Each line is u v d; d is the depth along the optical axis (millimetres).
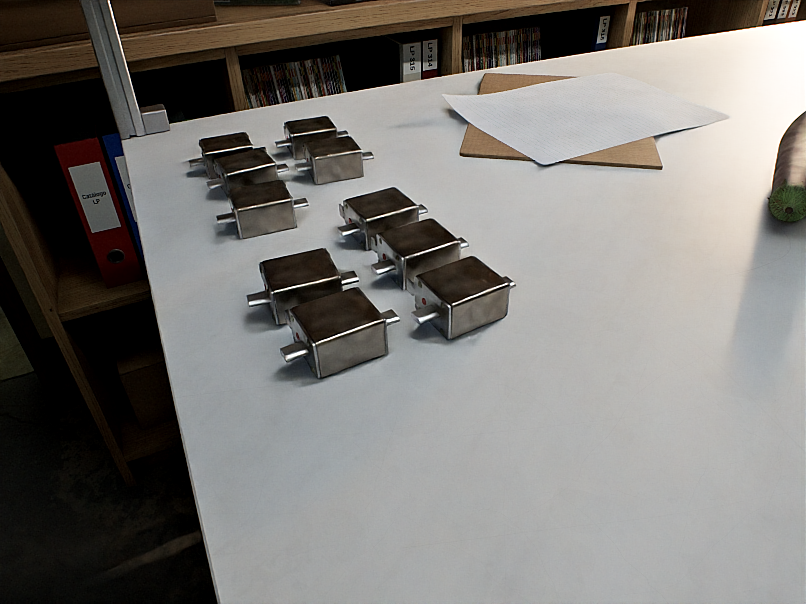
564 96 780
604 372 381
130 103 704
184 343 416
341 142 618
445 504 308
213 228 543
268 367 394
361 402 367
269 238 526
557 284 458
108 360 1301
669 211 544
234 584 276
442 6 901
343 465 329
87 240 1121
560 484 315
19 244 851
